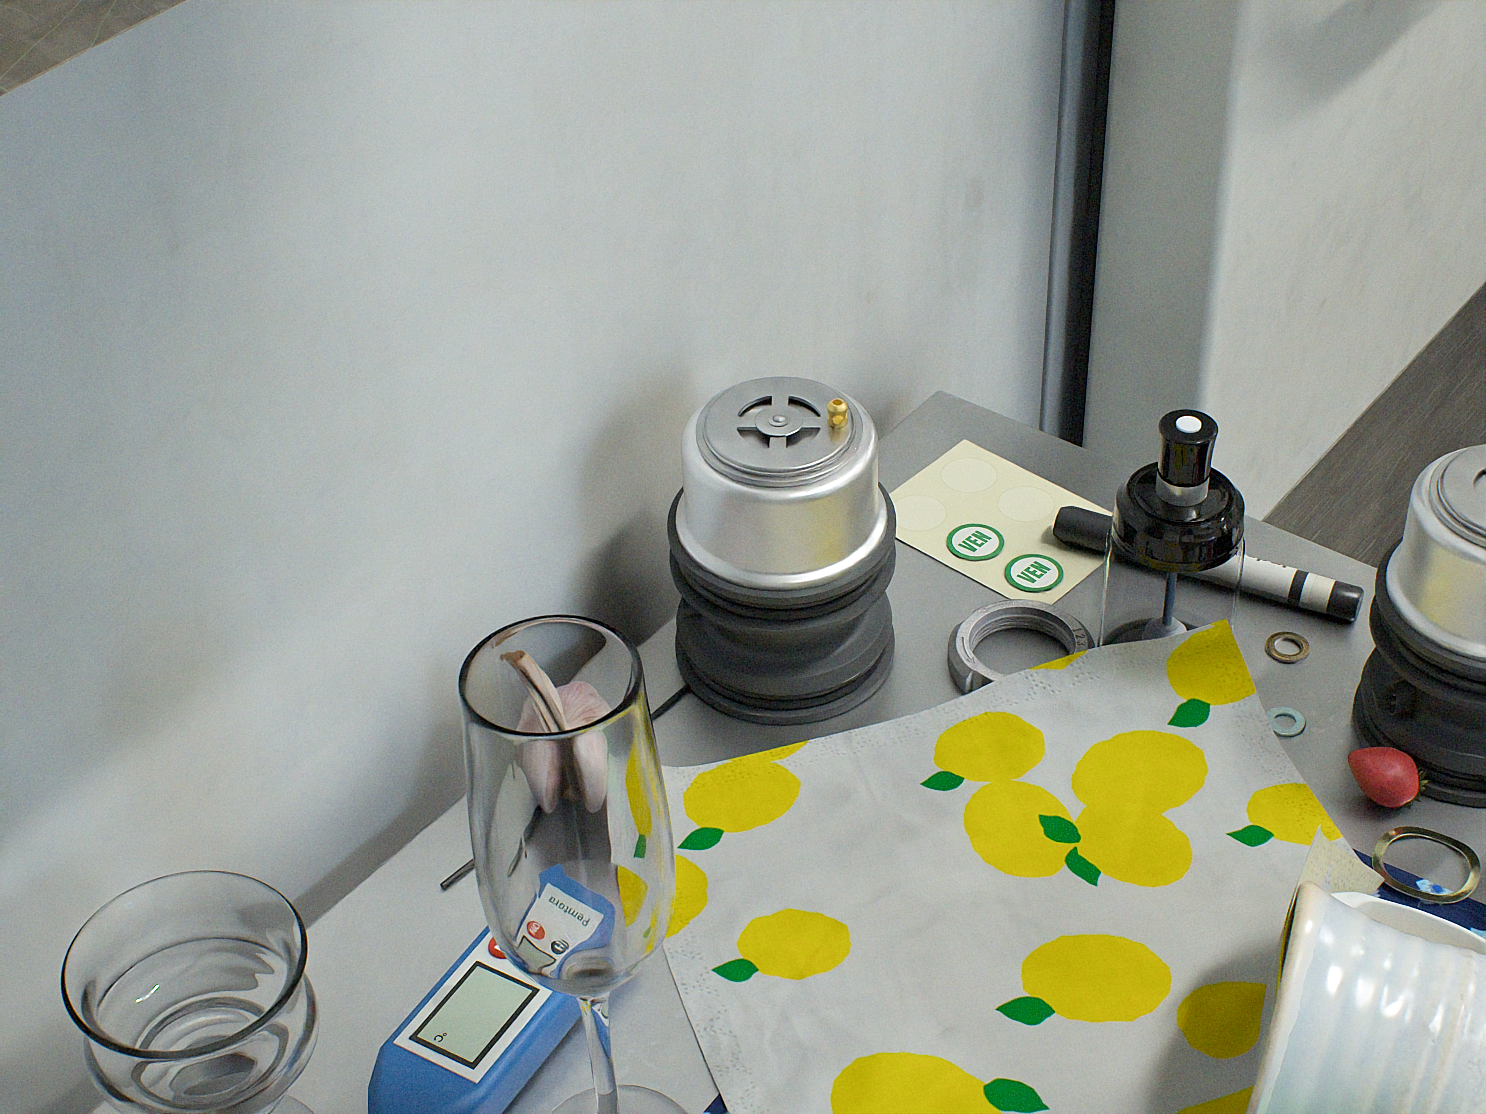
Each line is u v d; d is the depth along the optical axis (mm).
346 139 805
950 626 1037
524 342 926
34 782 800
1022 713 985
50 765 804
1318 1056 764
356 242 828
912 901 916
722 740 988
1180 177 1194
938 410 1154
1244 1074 841
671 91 941
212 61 744
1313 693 1000
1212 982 883
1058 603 1046
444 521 928
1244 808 948
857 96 1051
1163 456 942
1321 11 1193
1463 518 895
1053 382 1311
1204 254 1210
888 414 1183
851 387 1143
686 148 963
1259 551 1070
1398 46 1297
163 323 770
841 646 991
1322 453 1447
